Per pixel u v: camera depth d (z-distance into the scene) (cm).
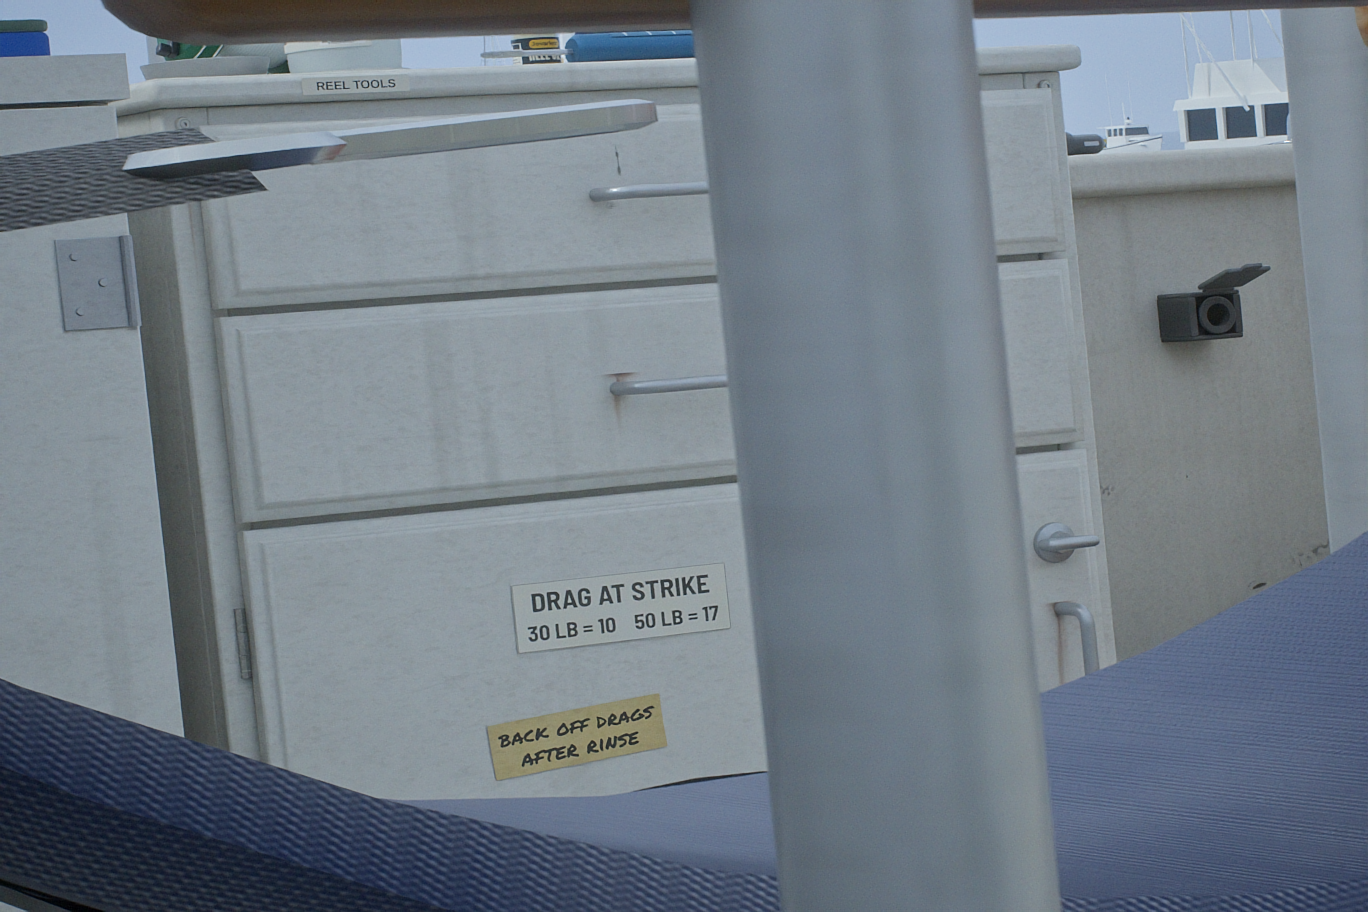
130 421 225.3
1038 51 266.4
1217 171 327.0
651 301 251.5
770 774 32.1
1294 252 334.6
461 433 244.9
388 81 243.0
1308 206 93.1
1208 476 330.2
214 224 237.5
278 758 239.5
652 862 47.8
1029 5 34.9
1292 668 67.3
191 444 239.2
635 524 250.8
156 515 226.0
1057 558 265.9
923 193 30.9
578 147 248.9
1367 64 91.3
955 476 31.0
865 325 30.8
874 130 30.7
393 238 242.7
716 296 253.9
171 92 236.1
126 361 225.2
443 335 244.3
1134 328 326.6
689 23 33.5
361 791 241.6
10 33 227.7
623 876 47.4
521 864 46.9
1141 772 62.6
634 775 250.8
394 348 242.7
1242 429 331.9
